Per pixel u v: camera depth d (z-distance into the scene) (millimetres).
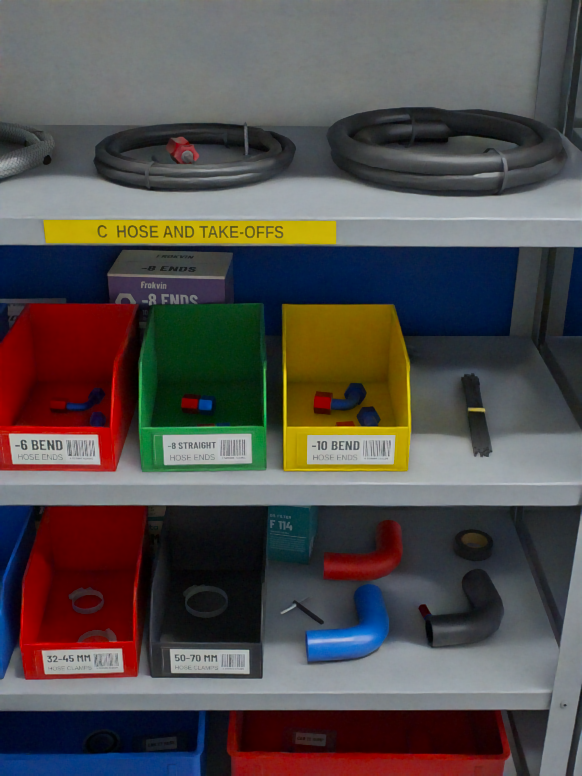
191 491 1192
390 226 1052
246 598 1498
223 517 1516
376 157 1121
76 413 1331
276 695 1333
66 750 1690
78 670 1341
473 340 1561
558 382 1490
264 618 1406
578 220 1051
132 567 1557
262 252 1532
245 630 1435
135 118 1442
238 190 1134
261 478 1198
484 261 1542
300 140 1352
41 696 1330
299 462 1204
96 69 1411
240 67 1412
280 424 1317
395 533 1588
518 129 1234
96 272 1543
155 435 1183
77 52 1401
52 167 1217
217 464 1205
